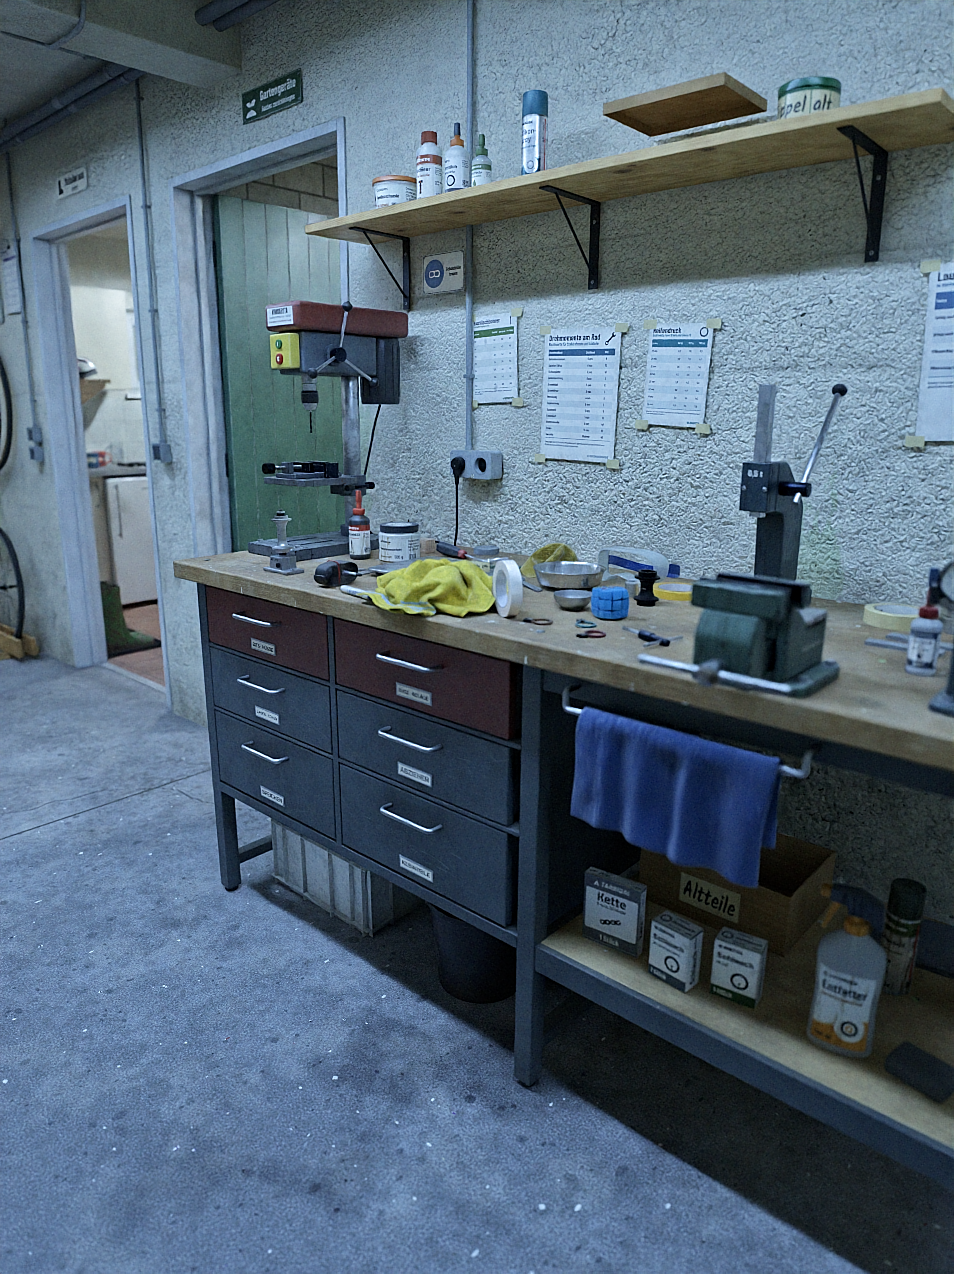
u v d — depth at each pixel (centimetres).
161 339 314.4
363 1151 146.3
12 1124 150.3
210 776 299.4
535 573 186.6
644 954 149.5
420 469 236.0
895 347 149.9
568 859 163.0
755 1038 128.8
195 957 199.2
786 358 163.4
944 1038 128.2
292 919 214.9
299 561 204.3
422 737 161.4
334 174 350.8
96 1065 165.0
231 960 198.3
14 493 439.7
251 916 216.0
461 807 158.6
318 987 189.3
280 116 247.9
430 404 228.7
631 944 148.4
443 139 209.1
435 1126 151.8
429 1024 177.9
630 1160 144.6
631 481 191.6
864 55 144.0
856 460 158.3
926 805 161.0
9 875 233.5
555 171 164.4
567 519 205.5
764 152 146.0
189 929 210.2
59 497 402.2
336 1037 173.9
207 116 271.4
